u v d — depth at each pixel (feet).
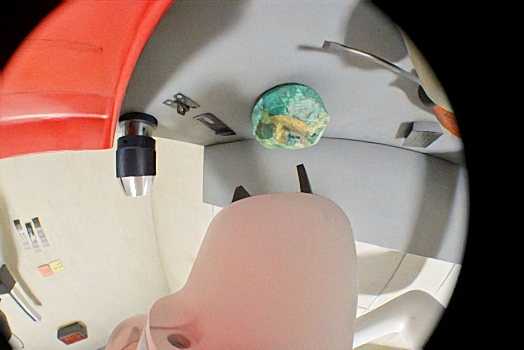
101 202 1.605
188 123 0.495
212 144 0.918
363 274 0.341
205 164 1.013
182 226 1.585
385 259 0.251
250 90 0.243
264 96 0.231
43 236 0.737
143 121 0.360
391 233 0.224
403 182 0.168
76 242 1.242
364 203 0.334
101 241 1.639
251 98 0.281
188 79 0.205
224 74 0.191
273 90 0.203
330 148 0.416
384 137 0.180
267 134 0.346
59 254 0.954
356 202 0.364
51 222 0.875
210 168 0.981
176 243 1.828
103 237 1.672
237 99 0.295
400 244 0.178
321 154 0.455
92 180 1.421
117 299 1.823
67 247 1.095
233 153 0.812
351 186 0.375
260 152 0.682
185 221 1.508
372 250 0.319
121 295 1.918
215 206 1.083
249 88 0.235
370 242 0.309
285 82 0.183
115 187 1.781
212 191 1.005
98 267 1.561
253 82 0.209
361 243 0.371
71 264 1.120
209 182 1.013
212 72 0.185
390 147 0.193
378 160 0.254
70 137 0.178
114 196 1.790
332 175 0.436
